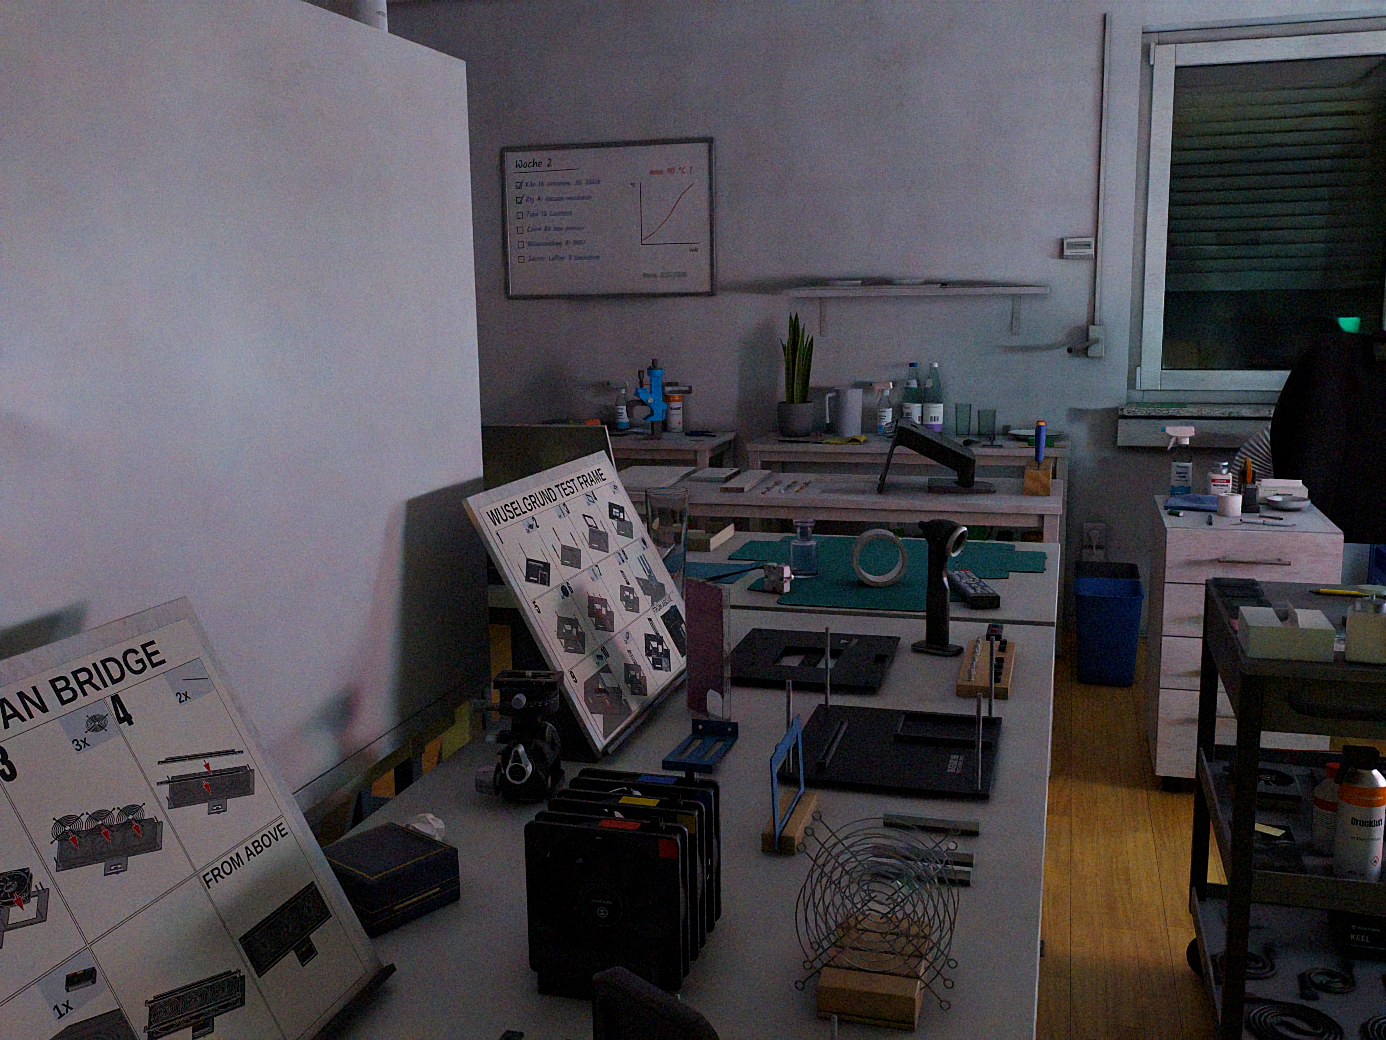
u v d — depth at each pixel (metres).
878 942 0.982
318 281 1.241
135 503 1.007
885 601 2.150
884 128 5.118
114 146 0.973
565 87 5.450
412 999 0.962
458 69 1.506
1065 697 4.380
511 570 1.442
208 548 1.095
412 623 1.443
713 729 1.520
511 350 5.714
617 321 5.556
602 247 5.514
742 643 1.870
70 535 0.942
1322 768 2.507
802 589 2.246
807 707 1.620
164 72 1.023
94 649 0.877
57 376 0.925
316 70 1.226
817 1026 0.918
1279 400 3.953
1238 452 4.774
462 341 1.539
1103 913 2.870
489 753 1.475
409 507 1.427
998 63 4.961
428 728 1.552
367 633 1.350
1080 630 4.490
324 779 1.280
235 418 1.124
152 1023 0.786
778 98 5.213
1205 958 2.332
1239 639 2.076
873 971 0.941
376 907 1.051
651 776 1.055
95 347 0.960
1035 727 1.533
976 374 5.175
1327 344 3.862
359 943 0.970
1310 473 3.873
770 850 1.203
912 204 5.136
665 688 1.660
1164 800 3.493
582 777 1.056
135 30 0.990
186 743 0.910
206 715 0.939
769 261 5.331
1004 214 5.045
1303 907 2.566
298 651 1.229
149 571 1.025
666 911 0.961
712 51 5.255
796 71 5.176
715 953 1.021
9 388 0.884
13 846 0.758
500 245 5.648
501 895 1.126
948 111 5.040
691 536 2.751
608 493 1.788
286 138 1.183
